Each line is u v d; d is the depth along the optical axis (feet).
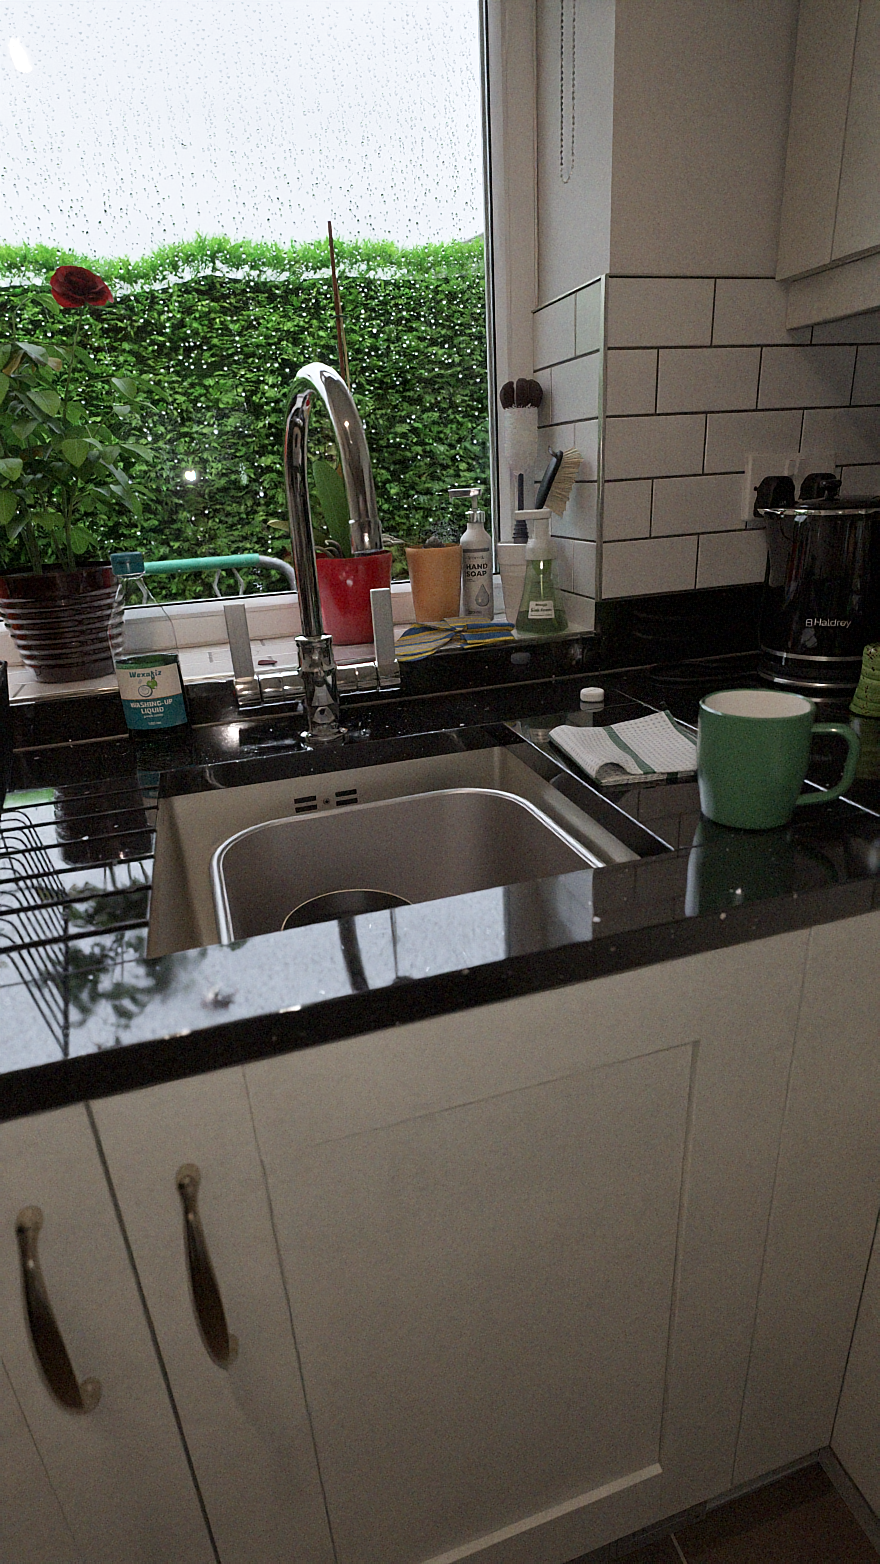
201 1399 1.860
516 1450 2.356
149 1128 1.558
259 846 2.693
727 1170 2.149
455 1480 2.317
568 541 3.768
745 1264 2.329
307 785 2.903
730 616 3.767
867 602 3.026
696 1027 1.918
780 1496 3.160
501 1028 1.737
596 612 3.597
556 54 3.248
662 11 2.872
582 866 2.376
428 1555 2.411
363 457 2.083
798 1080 2.105
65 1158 1.526
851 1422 2.742
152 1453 1.874
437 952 1.608
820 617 3.078
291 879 2.788
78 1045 1.399
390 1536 2.318
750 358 3.389
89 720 3.074
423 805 2.879
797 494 3.650
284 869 2.767
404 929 1.696
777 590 3.201
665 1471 2.608
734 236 3.224
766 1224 2.290
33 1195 1.533
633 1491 2.591
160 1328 1.746
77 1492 1.846
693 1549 3.022
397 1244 1.908
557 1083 1.880
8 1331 1.628
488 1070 1.768
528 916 1.717
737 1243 2.280
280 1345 1.875
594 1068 1.864
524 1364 2.222
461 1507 2.375
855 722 2.807
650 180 3.057
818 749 2.575
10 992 1.559
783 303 3.348
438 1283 2.000
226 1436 1.929
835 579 3.011
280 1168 1.721
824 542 2.993
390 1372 2.064
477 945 1.624
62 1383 1.558
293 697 2.867
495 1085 1.790
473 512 3.784
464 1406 2.207
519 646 3.500
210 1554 2.066
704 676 3.503
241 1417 1.921
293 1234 1.799
